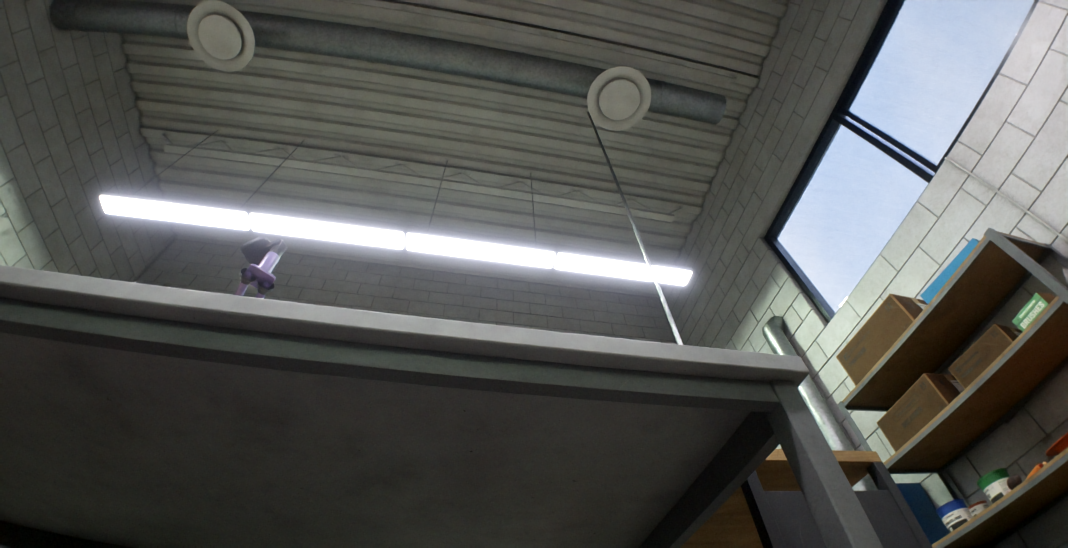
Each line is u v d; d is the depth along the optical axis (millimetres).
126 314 623
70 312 601
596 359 717
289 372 710
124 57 3966
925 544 852
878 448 2622
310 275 5254
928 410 1981
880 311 2321
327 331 657
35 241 3291
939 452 2072
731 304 4463
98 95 3734
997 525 1704
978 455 2020
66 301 602
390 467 896
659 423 835
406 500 985
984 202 2144
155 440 825
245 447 842
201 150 4251
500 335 698
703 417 830
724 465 880
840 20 3298
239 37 3077
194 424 793
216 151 4269
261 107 4416
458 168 4863
